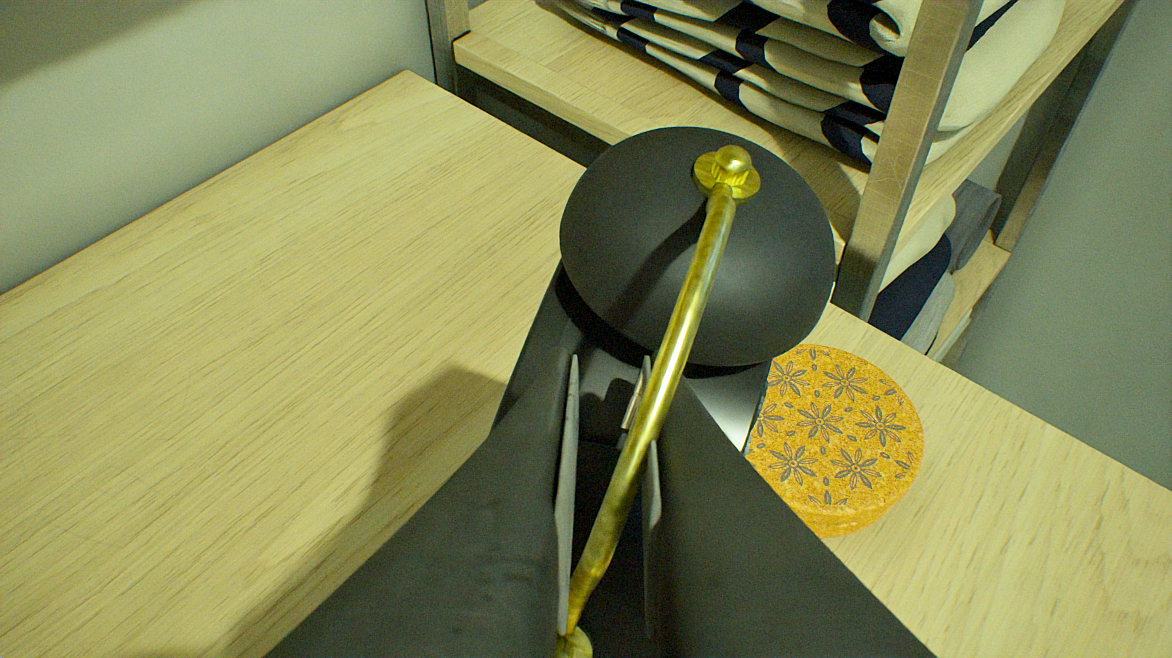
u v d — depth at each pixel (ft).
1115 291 3.489
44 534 1.384
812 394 1.469
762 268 0.516
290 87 2.020
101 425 1.519
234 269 1.769
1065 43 2.260
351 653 0.266
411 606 0.284
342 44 2.074
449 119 2.108
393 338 1.660
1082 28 2.310
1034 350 3.895
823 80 1.839
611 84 2.102
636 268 0.515
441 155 2.019
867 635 0.274
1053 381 3.923
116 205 1.829
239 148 1.994
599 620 0.479
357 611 0.282
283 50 1.957
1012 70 1.814
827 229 0.561
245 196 1.914
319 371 1.605
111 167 1.779
